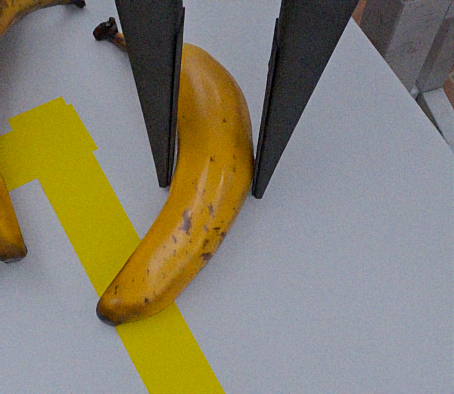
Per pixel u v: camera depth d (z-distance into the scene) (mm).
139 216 435
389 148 457
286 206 441
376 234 438
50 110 455
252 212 439
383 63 478
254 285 424
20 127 451
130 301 396
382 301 424
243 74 470
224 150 415
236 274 426
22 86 461
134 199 438
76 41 473
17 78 462
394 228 439
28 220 431
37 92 460
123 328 412
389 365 412
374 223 440
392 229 439
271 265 428
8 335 408
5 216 388
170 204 411
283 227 437
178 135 427
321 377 408
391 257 433
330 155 454
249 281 424
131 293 397
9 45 470
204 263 408
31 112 454
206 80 430
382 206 444
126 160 447
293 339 414
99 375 403
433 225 441
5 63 466
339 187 447
